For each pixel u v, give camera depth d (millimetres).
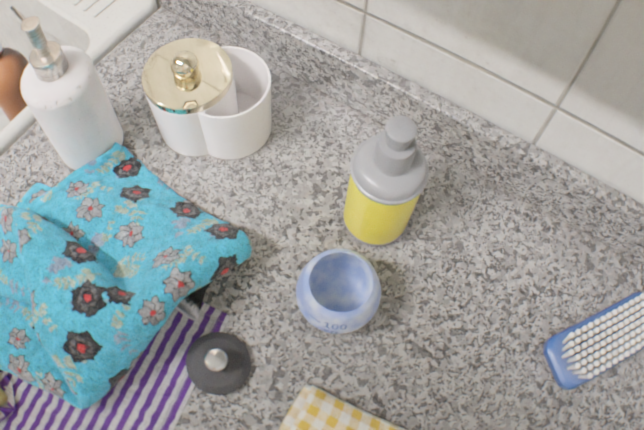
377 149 415
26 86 453
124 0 701
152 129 581
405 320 466
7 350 405
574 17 383
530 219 527
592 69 405
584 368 394
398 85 536
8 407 386
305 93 615
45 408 397
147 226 476
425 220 526
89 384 383
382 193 422
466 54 478
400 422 410
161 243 456
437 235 517
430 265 498
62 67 453
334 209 531
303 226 520
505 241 513
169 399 415
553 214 525
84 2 698
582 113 442
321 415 396
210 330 455
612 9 358
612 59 386
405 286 486
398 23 501
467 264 499
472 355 446
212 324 458
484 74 482
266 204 533
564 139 476
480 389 427
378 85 548
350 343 453
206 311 465
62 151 511
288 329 459
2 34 964
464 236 516
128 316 386
